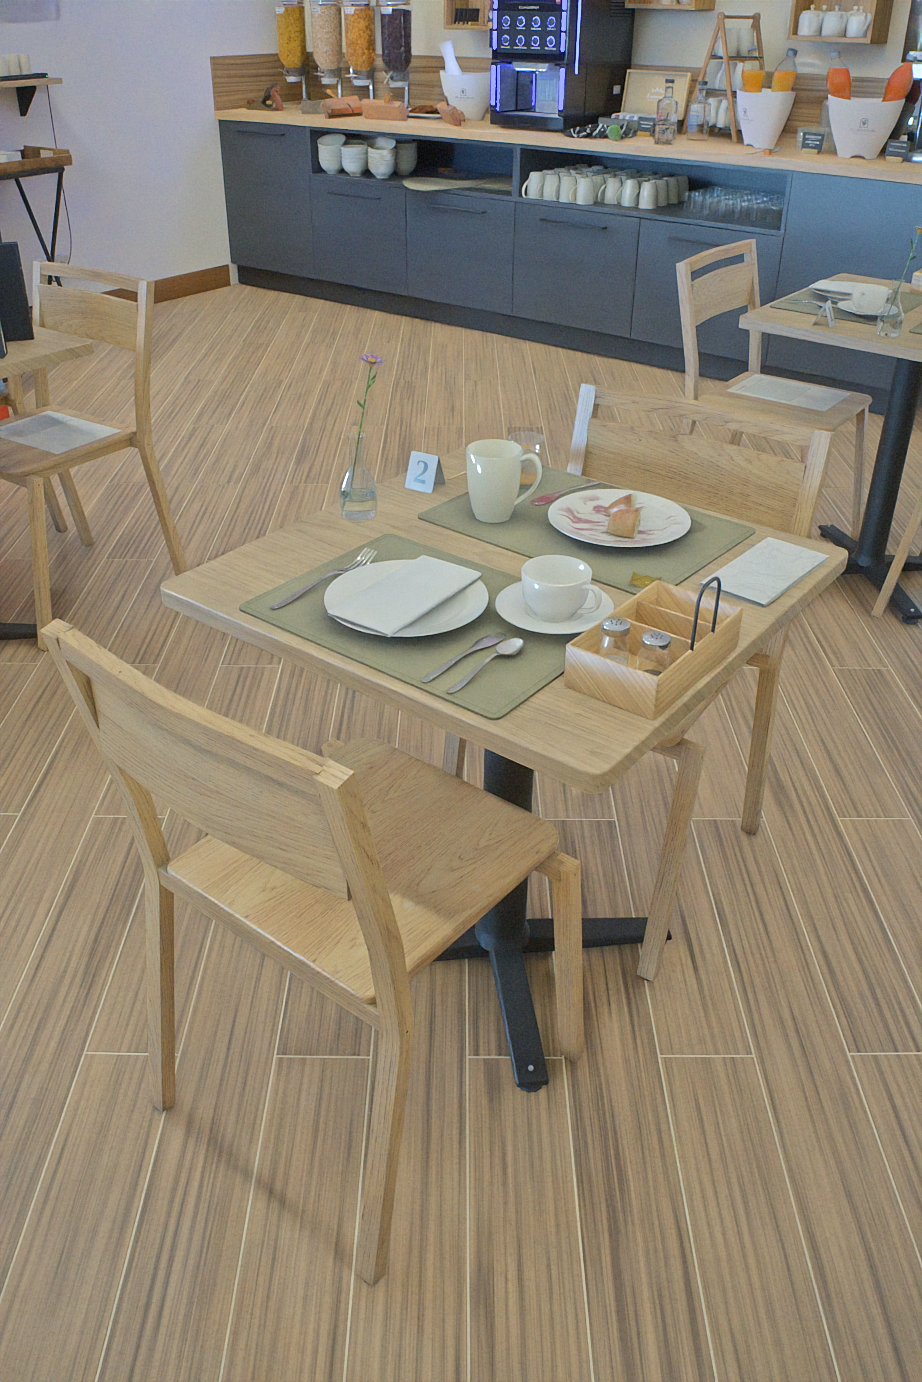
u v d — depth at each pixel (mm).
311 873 1133
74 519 3316
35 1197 1545
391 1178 1364
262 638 1398
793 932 1997
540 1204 1544
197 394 4636
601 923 1957
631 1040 1791
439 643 1361
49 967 1916
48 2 4969
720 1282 1446
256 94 6037
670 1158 1606
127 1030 1801
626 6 4852
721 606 1349
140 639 2887
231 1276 1451
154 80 5539
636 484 2018
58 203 4970
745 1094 1701
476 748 2480
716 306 3158
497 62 4924
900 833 2233
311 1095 1698
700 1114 1671
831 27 4385
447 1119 1663
